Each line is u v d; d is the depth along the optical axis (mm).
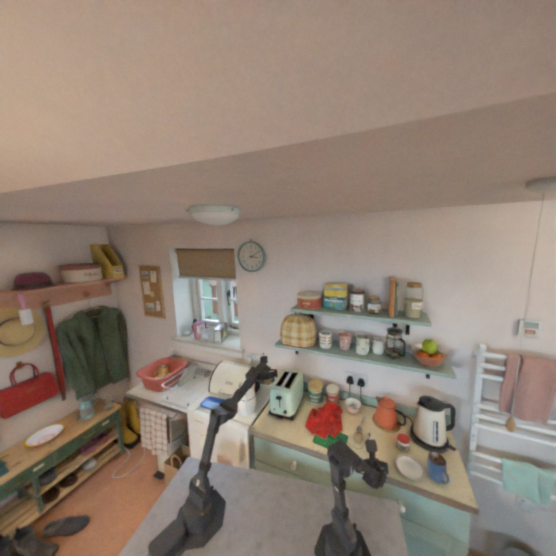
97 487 2009
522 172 613
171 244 2091
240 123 382
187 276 2149
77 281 1995
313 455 1286
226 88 344
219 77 335
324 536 960
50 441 1870
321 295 1528
